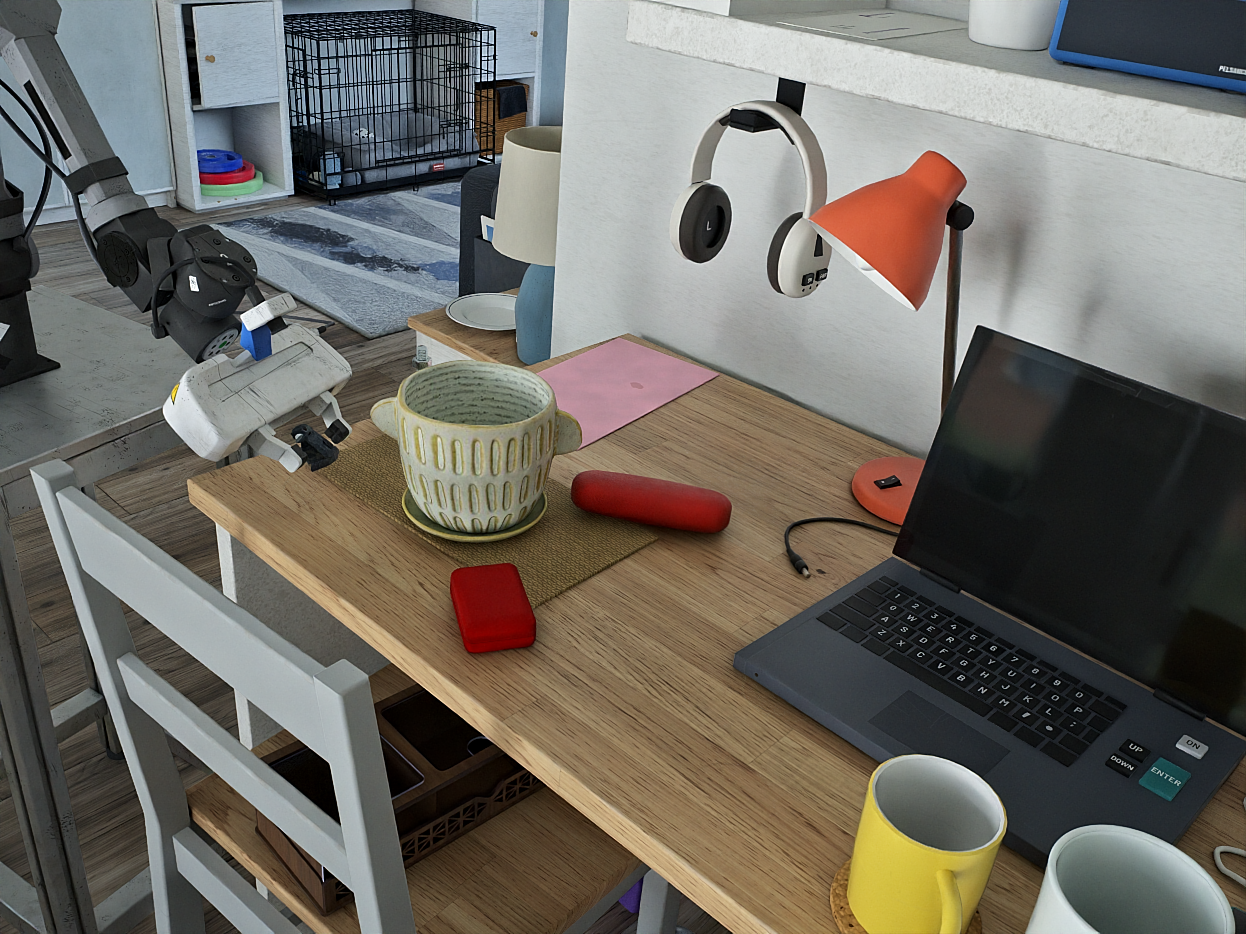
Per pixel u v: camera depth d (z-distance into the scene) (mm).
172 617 830
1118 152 799
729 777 815
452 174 4782
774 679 892
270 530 1049
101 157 1024
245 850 1082
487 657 912
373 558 1022
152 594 836
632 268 1534
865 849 679
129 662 980
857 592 1005
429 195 4610
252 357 1036
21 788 1203
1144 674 915
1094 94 797
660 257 1492
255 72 4118
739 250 1398
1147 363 1096
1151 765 838
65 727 1653
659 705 877
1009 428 978
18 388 1182
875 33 962
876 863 669
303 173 4502
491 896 1058
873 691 888
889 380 1305
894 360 1292
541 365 1427
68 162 1015
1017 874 756
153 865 1135
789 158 1306
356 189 4438
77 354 1265
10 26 979
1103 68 877
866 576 1031
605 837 1132
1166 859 628
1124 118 788
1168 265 1055
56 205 3911
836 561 1079
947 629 966
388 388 3025
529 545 1055
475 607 915
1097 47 866
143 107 4002
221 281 985
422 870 1078
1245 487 858
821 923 709
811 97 1262
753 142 1334
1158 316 1075
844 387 1352
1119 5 846
